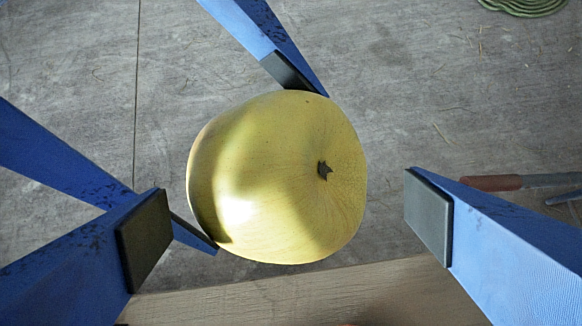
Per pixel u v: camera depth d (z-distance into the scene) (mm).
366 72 1459
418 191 103
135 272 88
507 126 1328
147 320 459
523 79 1391
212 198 129
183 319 456
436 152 1316
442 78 1421
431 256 458
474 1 1541
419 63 1454
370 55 1486
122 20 1669
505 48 1446
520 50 1438
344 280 457
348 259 1210
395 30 1520
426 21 1523
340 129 142
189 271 1239
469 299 436
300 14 1592
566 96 1351
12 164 102
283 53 146
